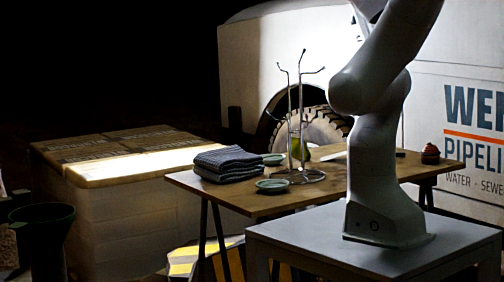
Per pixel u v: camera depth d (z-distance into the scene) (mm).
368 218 1716
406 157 2530
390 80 1648
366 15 2008
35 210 1308
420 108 2954
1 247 2158
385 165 1718
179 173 2454
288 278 2780
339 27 3314
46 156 3802
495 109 2633
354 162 1733
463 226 1784
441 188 2915
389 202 1699
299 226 1851
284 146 3804
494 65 2609
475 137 2730
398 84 1722
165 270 3281
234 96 4150
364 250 1664
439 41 2818
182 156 3631
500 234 1736
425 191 2398
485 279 1750
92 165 3523
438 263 1593
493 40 2597
